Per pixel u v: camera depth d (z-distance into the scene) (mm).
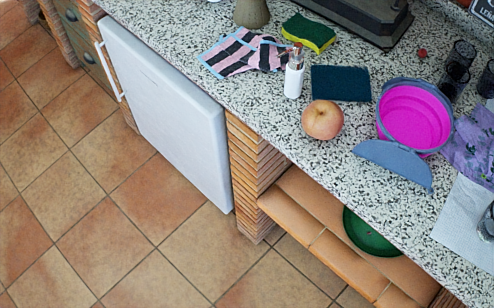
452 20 1003
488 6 895
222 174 1370
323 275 1603
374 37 941
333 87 891
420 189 778
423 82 799
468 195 769
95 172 1811
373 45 951
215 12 1001
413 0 1042
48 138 1896
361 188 779
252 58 891
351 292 1568
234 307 1542
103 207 1732
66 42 1931
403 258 1139
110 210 1726
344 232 1179
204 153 1316
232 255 1642
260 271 1612
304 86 892
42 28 2270
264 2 941
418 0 1043
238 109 865
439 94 791
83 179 1794
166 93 1197
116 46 1257
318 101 789
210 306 1543
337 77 888
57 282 1564
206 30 971
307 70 913
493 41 942
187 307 1538
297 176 1264
